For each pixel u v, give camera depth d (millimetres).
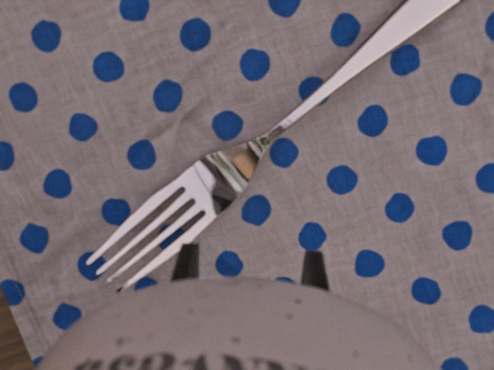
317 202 187
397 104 180
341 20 177
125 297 73
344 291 191
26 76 184
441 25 176
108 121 185
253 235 189
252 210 188
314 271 96
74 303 196
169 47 180
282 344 58
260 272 191
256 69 180
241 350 57
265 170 185
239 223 189
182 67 181
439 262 188
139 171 187
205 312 63
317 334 61
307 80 180
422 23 168
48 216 192
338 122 182
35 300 197
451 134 181
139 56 181
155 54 181
